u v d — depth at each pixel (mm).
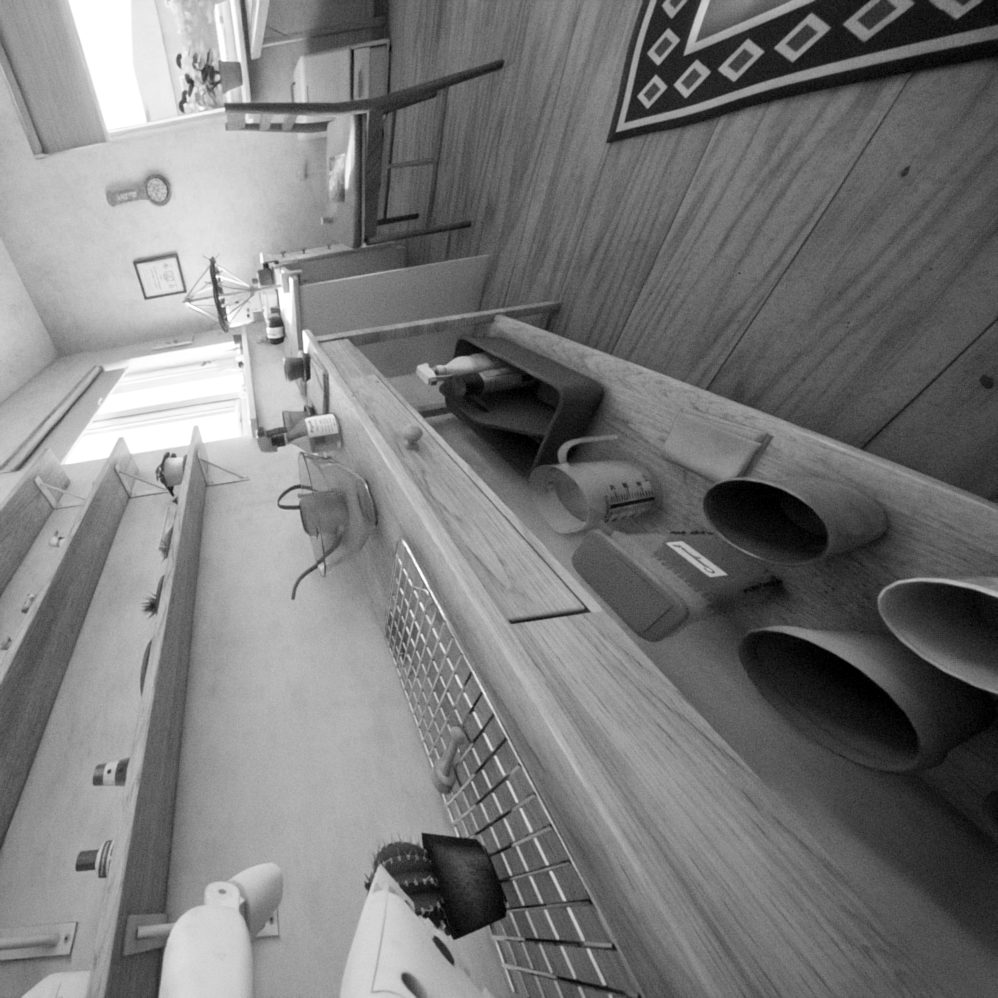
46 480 1019
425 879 270
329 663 577
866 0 395
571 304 870
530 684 225
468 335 1282
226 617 672
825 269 469
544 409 752
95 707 575
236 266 2236
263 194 2021
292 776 467
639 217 689
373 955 74
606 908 180
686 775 195
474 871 270
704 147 574
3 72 1692
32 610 584
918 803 358
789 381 520
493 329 916
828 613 401
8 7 1579
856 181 432
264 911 109
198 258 2196
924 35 364
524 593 296
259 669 586
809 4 438
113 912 305
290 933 363
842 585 387
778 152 494
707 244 592
